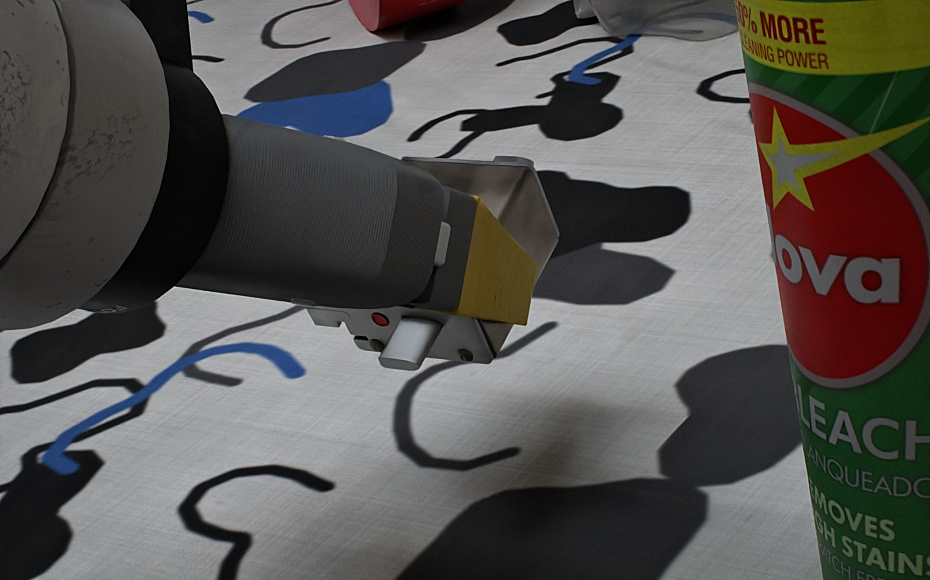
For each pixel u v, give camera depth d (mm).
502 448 589
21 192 362
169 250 412
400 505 570
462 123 858
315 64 981
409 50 970
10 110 354
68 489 621
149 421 654
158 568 566
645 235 709
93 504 609
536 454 581
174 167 404
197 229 415
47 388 694
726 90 828
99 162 375
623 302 663
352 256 423
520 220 536
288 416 636
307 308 546
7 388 701
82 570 574
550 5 991
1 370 716
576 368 626
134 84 384
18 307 387
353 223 423
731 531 523
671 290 664
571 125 828
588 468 568
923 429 422
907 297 408
